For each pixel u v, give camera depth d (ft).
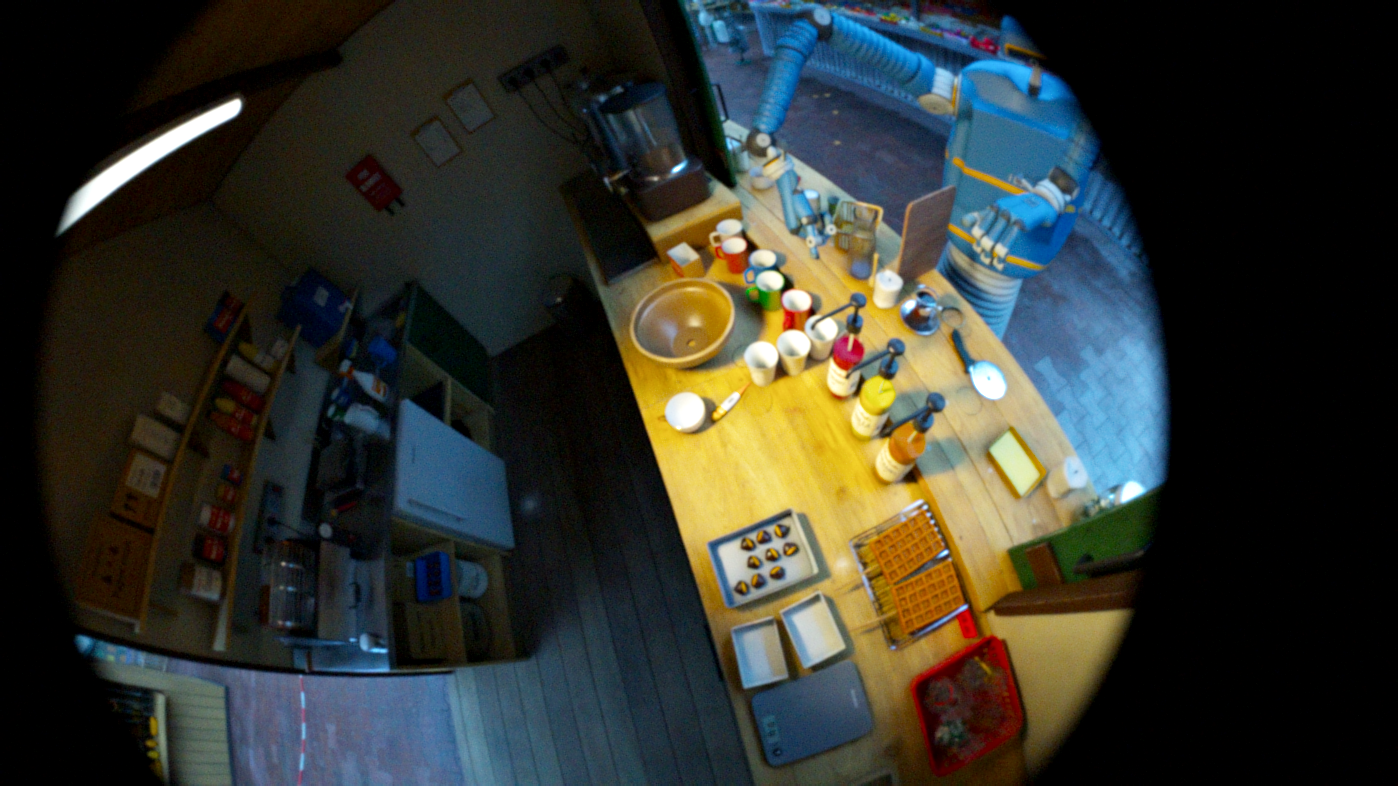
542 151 5.603
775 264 3.188
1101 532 0.704
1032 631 1.016
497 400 8.577
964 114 1.795
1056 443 1.518
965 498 1.793
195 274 3.698
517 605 6.099
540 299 7.646
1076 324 3.529
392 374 5.592
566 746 4.587
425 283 7.178
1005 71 1.232
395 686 6.207
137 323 2.656
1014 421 1.769
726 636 2.275
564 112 5.096
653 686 4.649
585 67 4.067
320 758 5.870
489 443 7.740
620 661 5.014
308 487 4.964
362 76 3.664
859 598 2.003
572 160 5.858
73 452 1.584
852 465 2.420
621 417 7.003
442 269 7.035
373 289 6.890
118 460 2.154
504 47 3.981
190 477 3.102
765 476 2.683
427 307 7.166
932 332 2.353
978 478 1.791
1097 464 2.713
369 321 7.172
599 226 4.940
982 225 1.669
